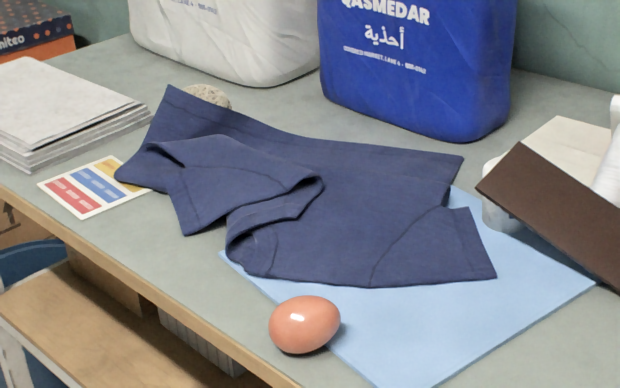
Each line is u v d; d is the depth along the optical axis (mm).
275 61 1030
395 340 621
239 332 645
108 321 1137
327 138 925
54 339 1111
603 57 982
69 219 804
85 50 1203
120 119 953
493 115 895
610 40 967
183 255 740
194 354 1069
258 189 778
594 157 853
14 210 1675
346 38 941
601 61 986
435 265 693
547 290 664
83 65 1153
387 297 666
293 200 766
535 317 636
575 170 833
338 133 934
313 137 929
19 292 1206
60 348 1095
